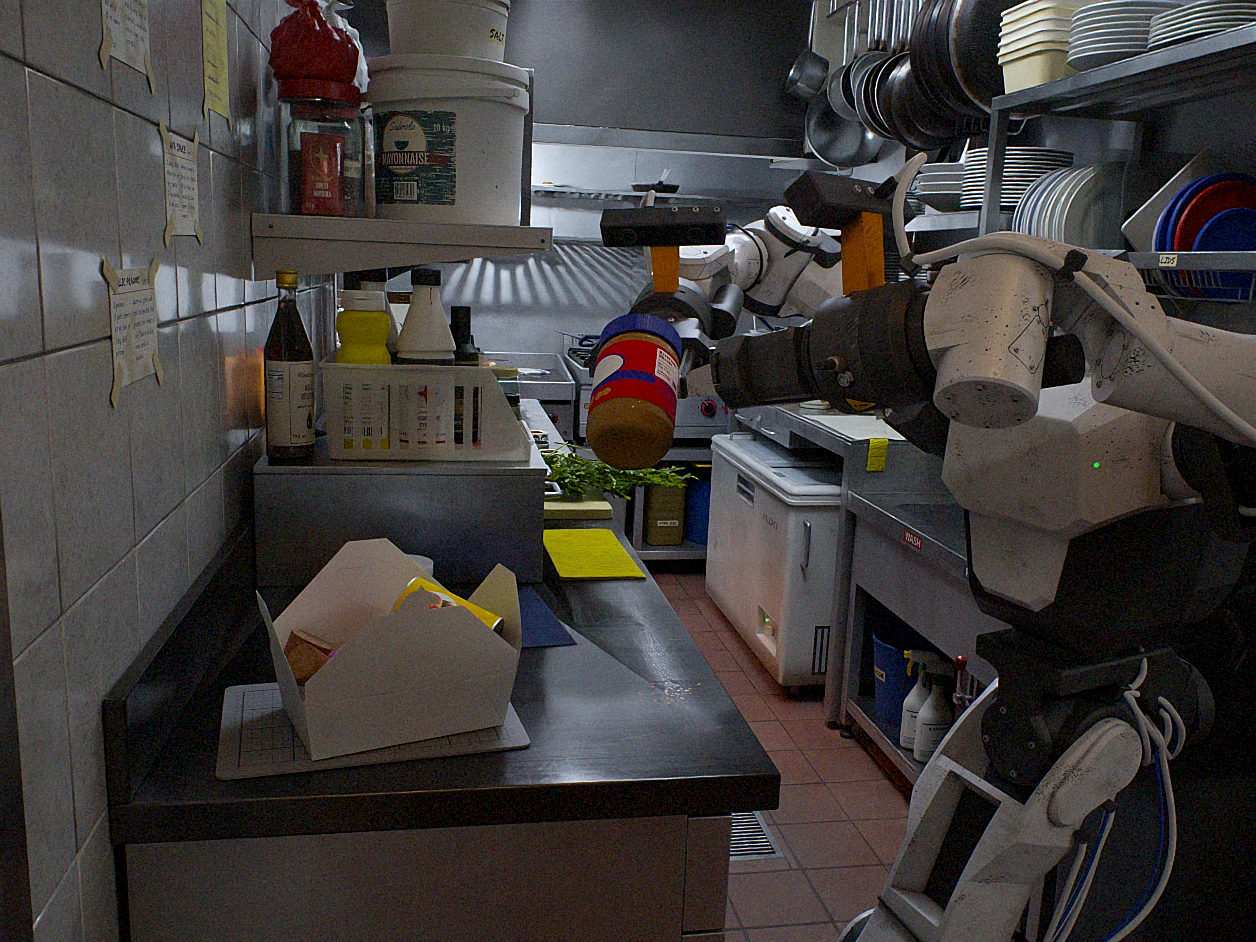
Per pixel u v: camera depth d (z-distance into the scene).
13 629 0.723
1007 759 1.227
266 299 1.767
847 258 0.766
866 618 3.245
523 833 1.006
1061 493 1.073
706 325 1.082
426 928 1.008
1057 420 1.070
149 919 0.959
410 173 1.668
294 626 1.133
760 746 1.095
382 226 1.633
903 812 2.816
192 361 1.236
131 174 0.990
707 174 5.275
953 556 2.494
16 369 0.726
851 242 0.761
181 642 1.109
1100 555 1.081
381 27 4.883
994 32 2.692
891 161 4.255
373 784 0.984
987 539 1.188
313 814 0.962
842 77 3.769
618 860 1.029
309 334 2.318
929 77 2.945
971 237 3.606
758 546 3.688
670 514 4.859
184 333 1.197
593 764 1.041
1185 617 1.157
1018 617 1.180
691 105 4.224
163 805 0.936
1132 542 1.068
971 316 0.679
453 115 1.645
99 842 0.909
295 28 1.585
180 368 1.181
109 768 0.921
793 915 2.346
